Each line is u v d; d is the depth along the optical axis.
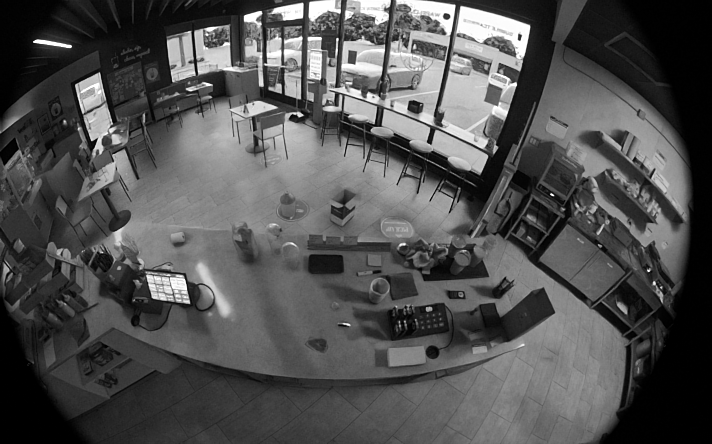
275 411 1.209
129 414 0.792
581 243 1.687
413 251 1.285
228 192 2.979
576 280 1.821
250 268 1.193
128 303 0.817
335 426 1.164
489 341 0.918
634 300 1.338
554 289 2.013
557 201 1.994
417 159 3.825
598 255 1.520
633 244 1.376
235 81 5.868
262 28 4.942
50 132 2.530
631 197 1.219
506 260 2.382
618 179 1.418
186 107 5.629
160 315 0.887
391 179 3.449
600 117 1.424
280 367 0.825
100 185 1.792
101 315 0.757
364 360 0.879
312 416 1.213
